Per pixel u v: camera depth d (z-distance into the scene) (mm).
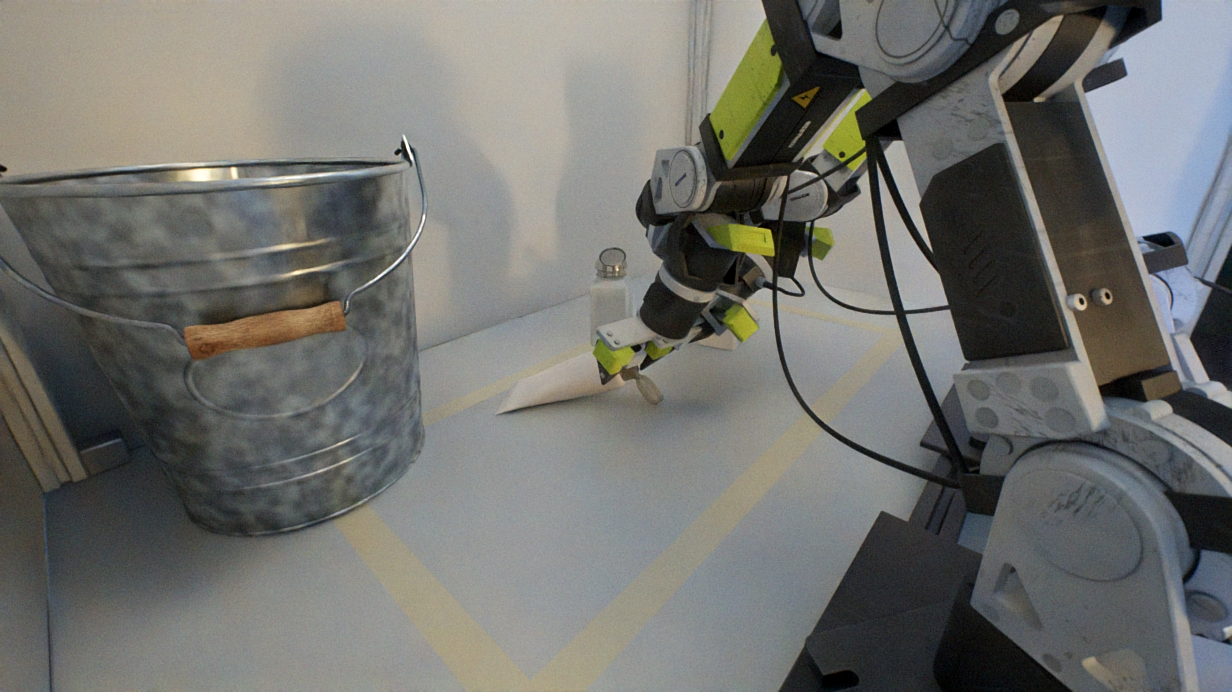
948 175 201
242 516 384
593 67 828
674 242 425
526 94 745
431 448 497
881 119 225
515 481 449
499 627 318
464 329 763
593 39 814
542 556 370
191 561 371
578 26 785
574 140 835
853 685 246
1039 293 177
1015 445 196
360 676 291
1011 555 193
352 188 343
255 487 373
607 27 829
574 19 777
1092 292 181
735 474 453
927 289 857
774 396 581
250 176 488
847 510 409
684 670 291
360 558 371
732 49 966
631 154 946
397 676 290
